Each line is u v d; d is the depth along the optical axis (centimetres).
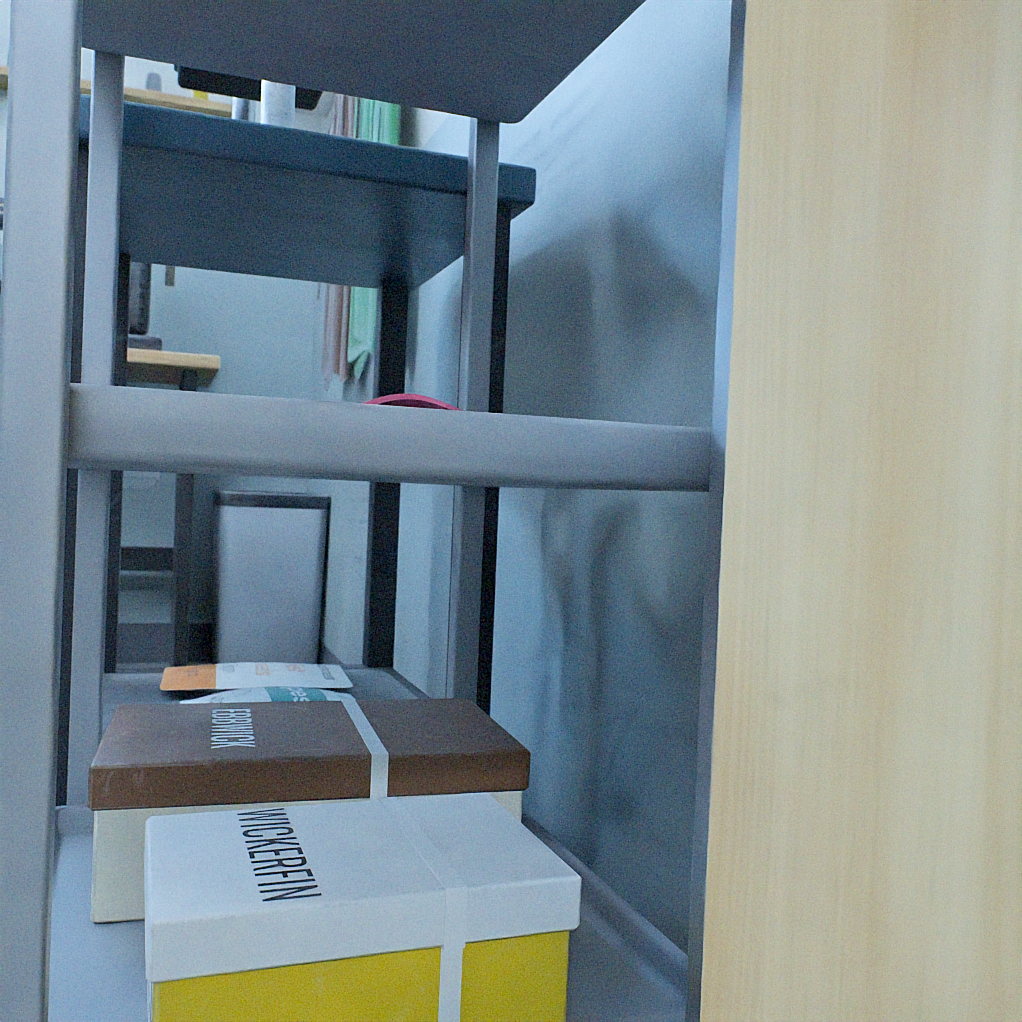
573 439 50.8
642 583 86.3
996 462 24.7
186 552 222.0
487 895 53.7
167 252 130.5
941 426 26.5
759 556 34.5
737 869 35.1
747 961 34.3
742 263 36.2
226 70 85.9
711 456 53.1
